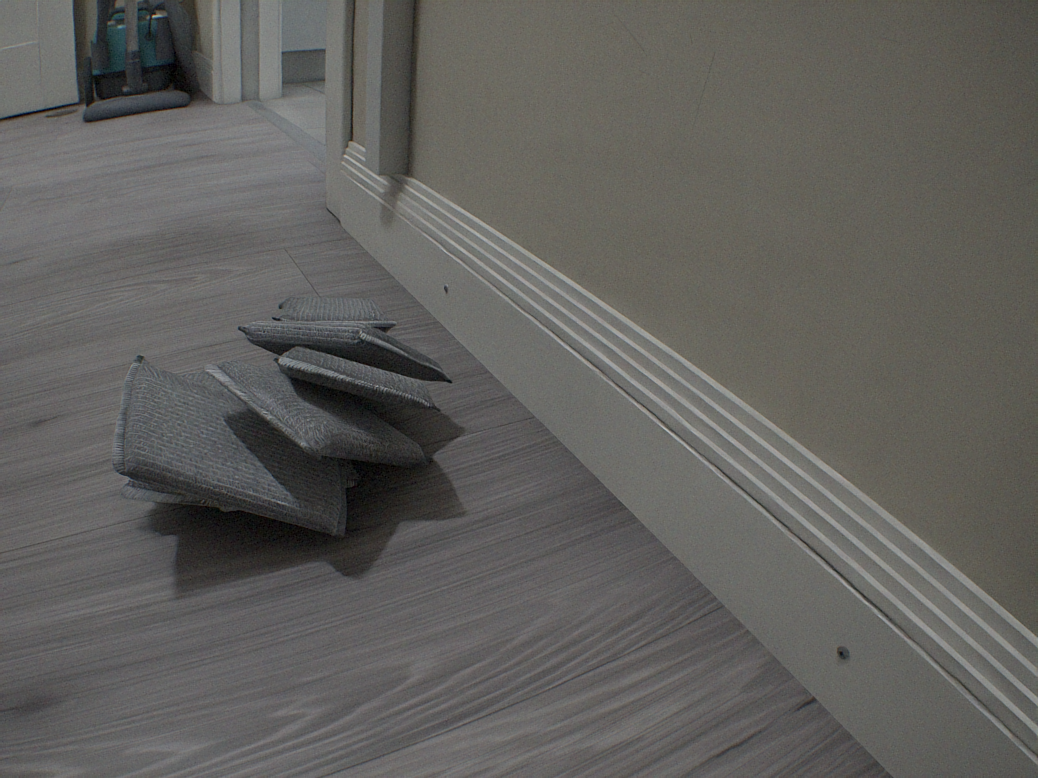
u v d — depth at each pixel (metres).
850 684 0.284
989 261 0.206
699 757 0.279
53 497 0.380
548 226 0.451
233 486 0.330
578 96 0.389
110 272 0.665
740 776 0.270
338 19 0.679
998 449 0.218
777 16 0.254
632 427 0.396
